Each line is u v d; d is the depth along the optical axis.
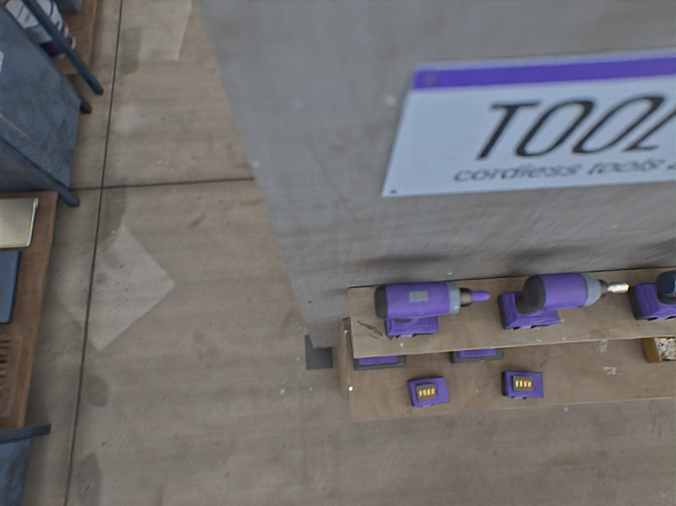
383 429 2.026
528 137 0.380
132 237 2.312
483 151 0.399
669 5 0.261
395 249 0.680
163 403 2.051
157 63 2.673
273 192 0.460
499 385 1.226
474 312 0.885
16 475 1.768
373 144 0.383
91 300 2.203
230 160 2.464
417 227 0.592
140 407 2.045
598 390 1.225
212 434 2.011
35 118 2.018
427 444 2.008
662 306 0.822
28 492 1.931
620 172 0.460
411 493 1.943
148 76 2.642
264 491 1.939
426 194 0.492
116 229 2.325
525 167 0.434
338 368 2.111
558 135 0.380
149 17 2.786
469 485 1.956
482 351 1.198
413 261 0.752
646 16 0.267
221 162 2.459
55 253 2.280
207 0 0.233
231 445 1.997
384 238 0.627
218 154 2.475
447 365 1.242
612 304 0.894
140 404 2.049
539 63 0.291
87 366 2.101
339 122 0.348
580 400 1.216
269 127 0.348
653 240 0.730
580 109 0.345
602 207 0.567
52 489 1.935
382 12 0.248
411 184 0.454
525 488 1.955
